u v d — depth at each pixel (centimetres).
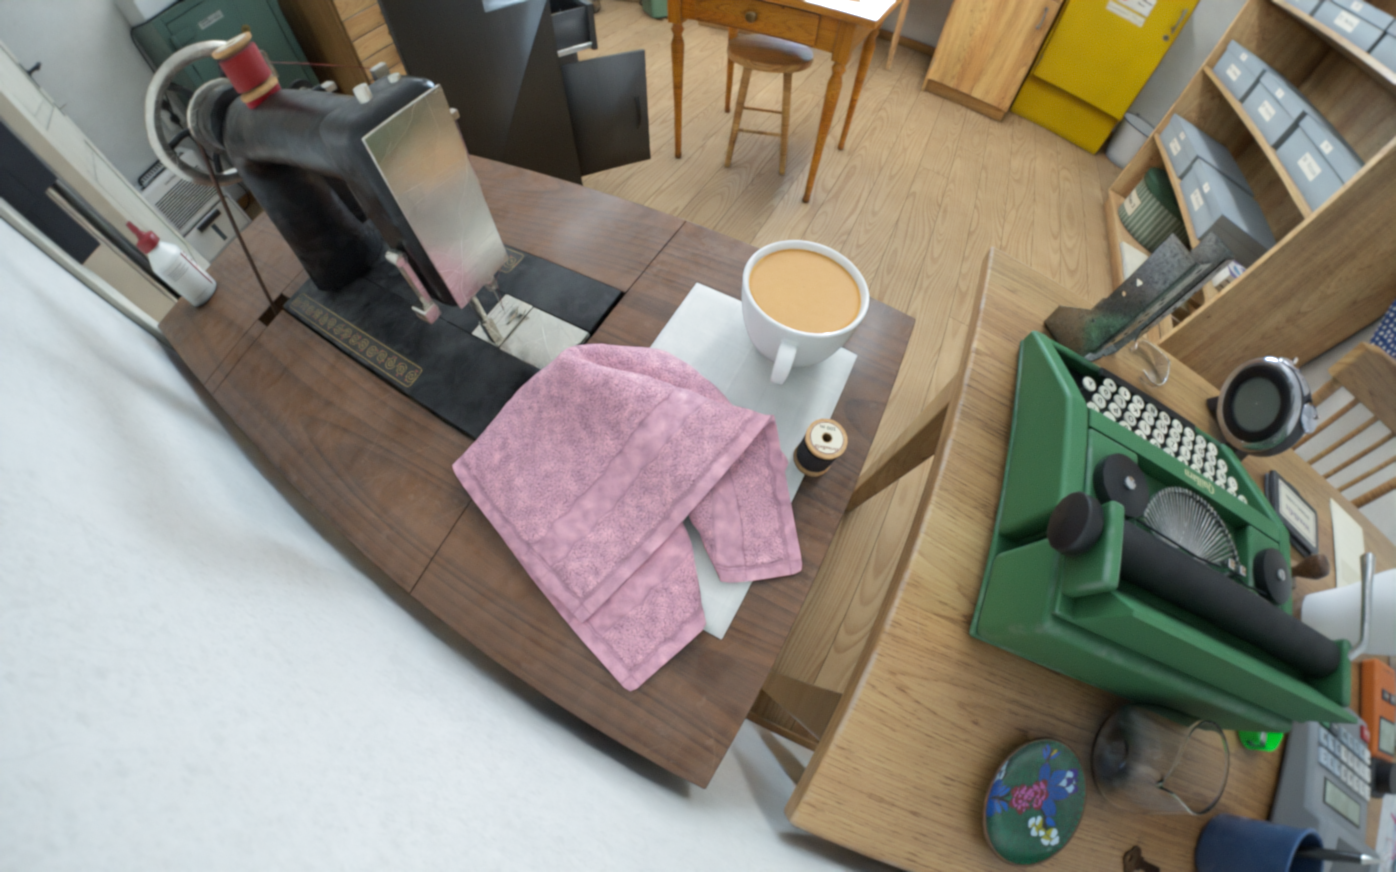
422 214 22.8
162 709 7.5
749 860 20.7
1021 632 24.0
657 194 157.1
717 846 21.0
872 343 39.2
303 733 11.4
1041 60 166.8
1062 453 27.0
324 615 20.7
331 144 18.1
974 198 162.6
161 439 22.0
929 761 26.4
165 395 29.5
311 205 34.3
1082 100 170.7
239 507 24.2
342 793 10.1
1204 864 18.6
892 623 30.6
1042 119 194.3
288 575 21.6
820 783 26.3
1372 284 47.9
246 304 42.6
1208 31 119.9
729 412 31.4
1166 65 148.0
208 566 15.5
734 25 108.9
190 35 87.5
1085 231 159.4
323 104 20.0
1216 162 101.3
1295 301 66.3
